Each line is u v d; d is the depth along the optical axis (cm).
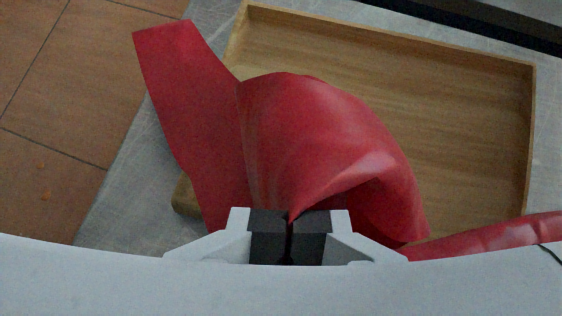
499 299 6.5
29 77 148.6
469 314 6.3
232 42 49.7
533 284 6.6
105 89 143.7
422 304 7.0
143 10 157.1
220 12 55.4
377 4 61.1
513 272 7.2
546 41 52.1
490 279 7.2
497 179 39.5
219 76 41.3
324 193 13.6
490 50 48.1
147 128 49.1
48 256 9.6
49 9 161.4
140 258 9.8
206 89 41.5
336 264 11.5
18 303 7.9
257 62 50.6
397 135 44.2
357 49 49.9
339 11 53.6
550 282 6.5
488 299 6.6
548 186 38.2
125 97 141.6
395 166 14.8
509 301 6.4
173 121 42.3
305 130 16.3
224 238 12.1
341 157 14.6
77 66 148.9
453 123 43.8
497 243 15.1
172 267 9.3
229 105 40.5
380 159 14.7
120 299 8.2
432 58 47.6
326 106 17.4
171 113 42.3
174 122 42.3
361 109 18.3
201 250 11.4
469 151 41.8
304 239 12.3
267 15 52.0
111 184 46.3
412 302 7.2
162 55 44.2
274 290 8.3
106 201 45.4
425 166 42.0
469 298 6.8
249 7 52.1
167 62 43.6
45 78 147.8
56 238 121.3
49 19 159.3
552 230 15.6
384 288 7.8
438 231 38.2
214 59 42.5
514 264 7.4
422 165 42.1
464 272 7.7
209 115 41.4
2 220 125.2
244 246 12.3
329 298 7.8
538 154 40.4
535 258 7.4
